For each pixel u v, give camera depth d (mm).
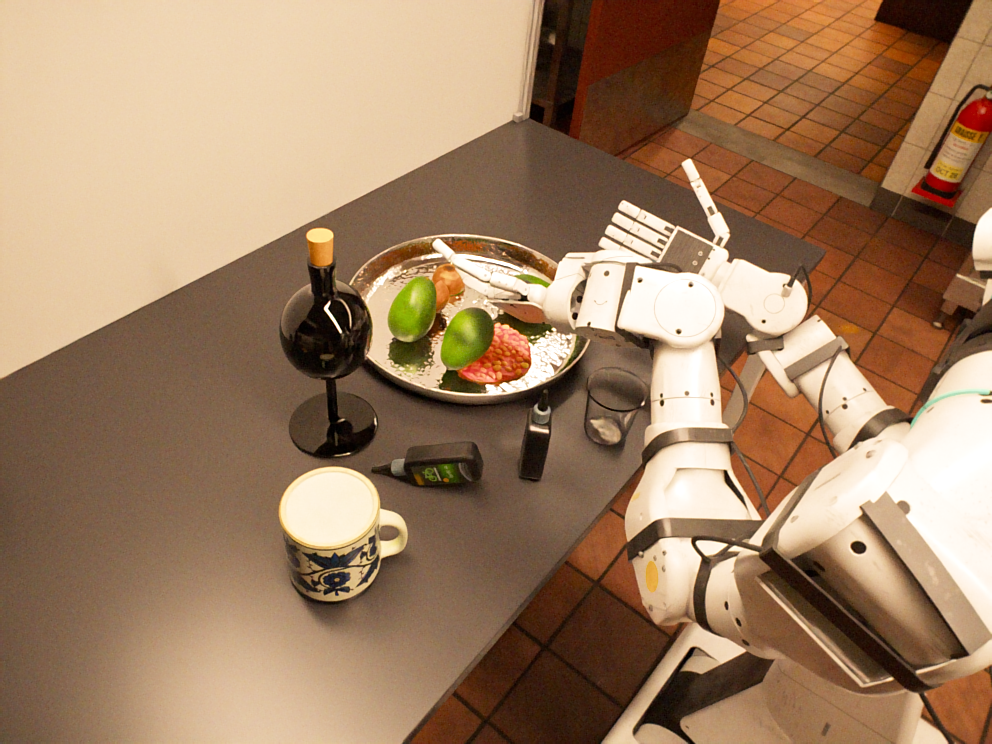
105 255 1063
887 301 2730
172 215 1119
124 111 982
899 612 500
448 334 1080
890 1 4901
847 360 1009
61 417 990
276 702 758
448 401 1056
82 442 965
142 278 1132
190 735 729
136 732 726
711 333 814
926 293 2790
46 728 721
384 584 862
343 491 813
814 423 2251
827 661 565
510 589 873
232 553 872
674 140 3484
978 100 2695
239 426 1008
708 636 1312
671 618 735
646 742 1176
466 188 1492
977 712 1655
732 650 1297
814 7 5081
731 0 5023
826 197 3234
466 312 1086
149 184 1064
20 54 853
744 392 862
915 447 535
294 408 1039
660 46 3093
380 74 1318
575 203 1490
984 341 600
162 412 1012
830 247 2955
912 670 512
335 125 1293
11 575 828
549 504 964
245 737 732
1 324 991
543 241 1385
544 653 1658
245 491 935
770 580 568
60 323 1059
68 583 828
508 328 1182
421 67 1394
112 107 967
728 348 1217
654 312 829
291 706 757
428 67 1409
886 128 3798
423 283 1118
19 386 1022
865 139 3683
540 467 966
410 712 764
